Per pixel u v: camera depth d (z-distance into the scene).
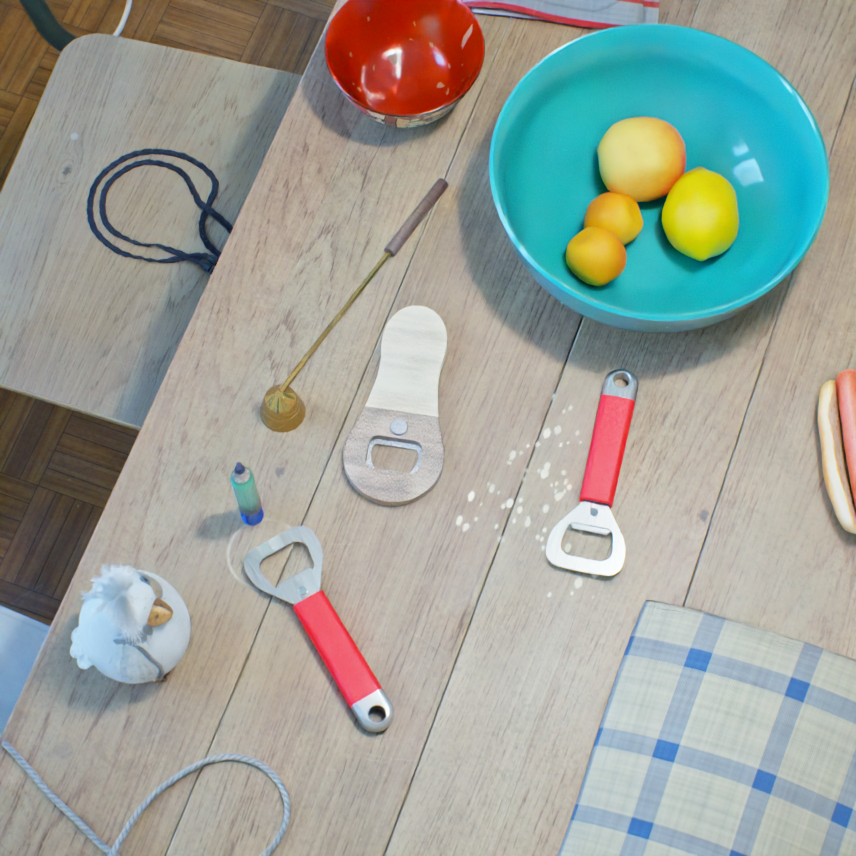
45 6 1.801
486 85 1.483
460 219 1.437
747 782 1.251
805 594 1.328
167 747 1.280
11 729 1.283
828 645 1.314
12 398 2.181
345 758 1.279
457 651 1.308
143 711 1.289
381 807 1.266
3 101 2.332
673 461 1.364
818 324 1.408
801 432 1.375
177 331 1.725
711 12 1.512
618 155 1.385
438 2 1.445
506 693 1.297
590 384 1.387
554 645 1.311
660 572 1.332
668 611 1.308
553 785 1.274
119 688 1.295
